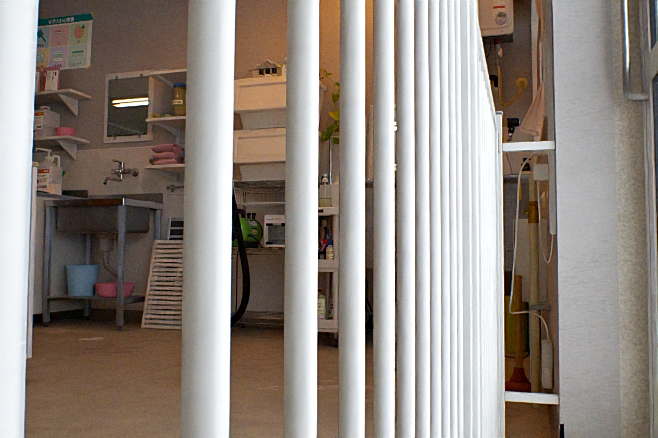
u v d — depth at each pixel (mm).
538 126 2729
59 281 4058
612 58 1430
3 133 70
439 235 438
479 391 649
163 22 4253
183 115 3924
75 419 1722
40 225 3903
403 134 334
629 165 1406
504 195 2948
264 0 4035
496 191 1449
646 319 1377
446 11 501
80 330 3697
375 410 275
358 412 222
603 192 1419
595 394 1399
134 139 4244
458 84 603
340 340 225
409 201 332
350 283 224
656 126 1322
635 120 1408
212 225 121
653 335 1335
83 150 4382
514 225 2222
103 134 4343
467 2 655
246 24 4063
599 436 1391
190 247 121
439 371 431
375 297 278
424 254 383
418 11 392
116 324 3705
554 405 1627
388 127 281
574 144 1444
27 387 2122
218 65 123
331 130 3661
